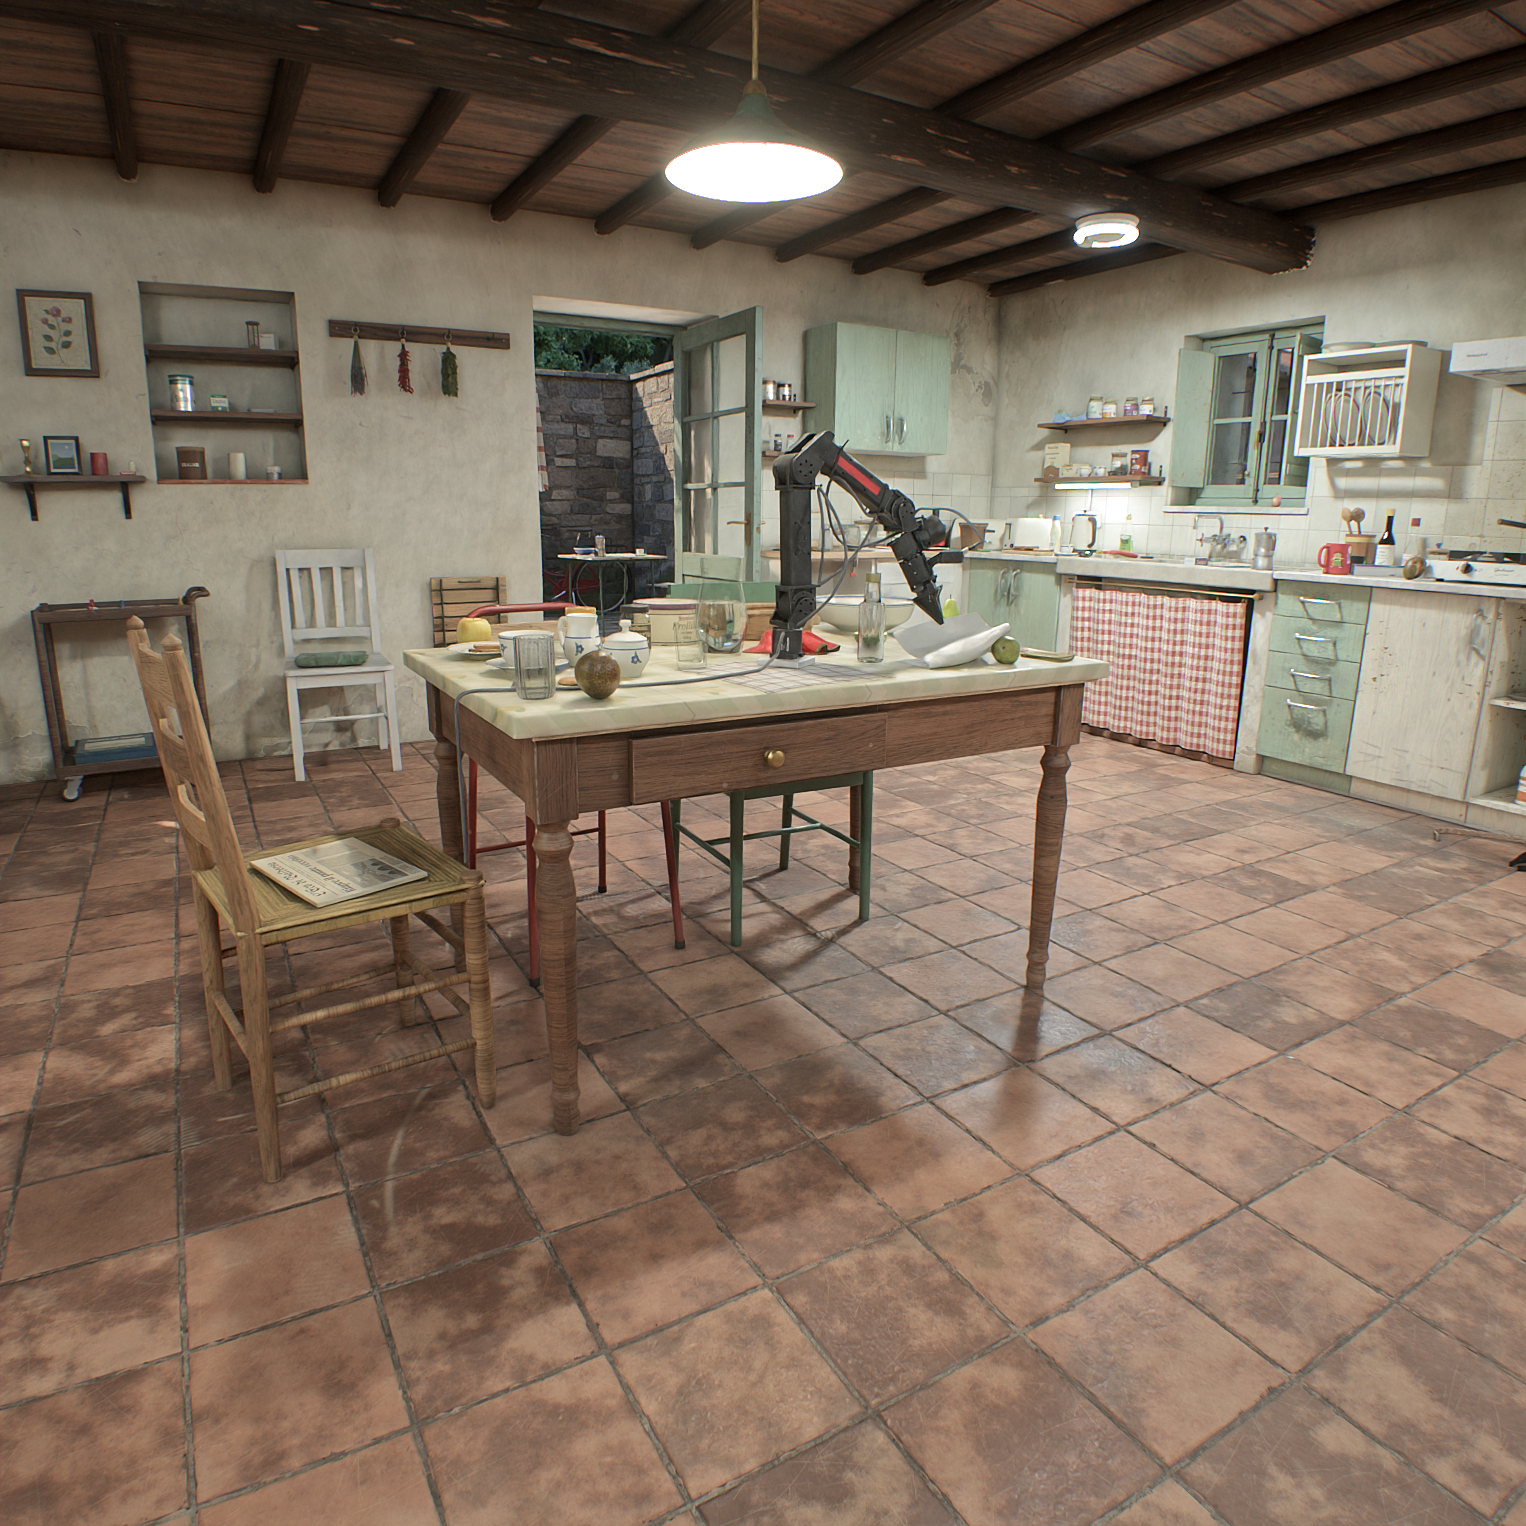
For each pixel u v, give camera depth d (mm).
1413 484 3975
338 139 3500
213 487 4043
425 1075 1897
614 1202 1549
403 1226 1482
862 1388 1207
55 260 3586
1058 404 5596
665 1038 2050
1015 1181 1603
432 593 4559
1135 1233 1478
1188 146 3491
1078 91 3067
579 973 2337
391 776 4067
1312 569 4318
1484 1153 1646
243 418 4080
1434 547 3935
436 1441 1121
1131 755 4546
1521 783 3350
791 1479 1083
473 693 1651
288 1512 1023
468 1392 1191
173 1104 1774
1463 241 3677
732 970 2362
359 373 4157
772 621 1979
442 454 4481
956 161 3186
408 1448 1111
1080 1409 1171
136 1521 999
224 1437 1110
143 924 2564
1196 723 4399
